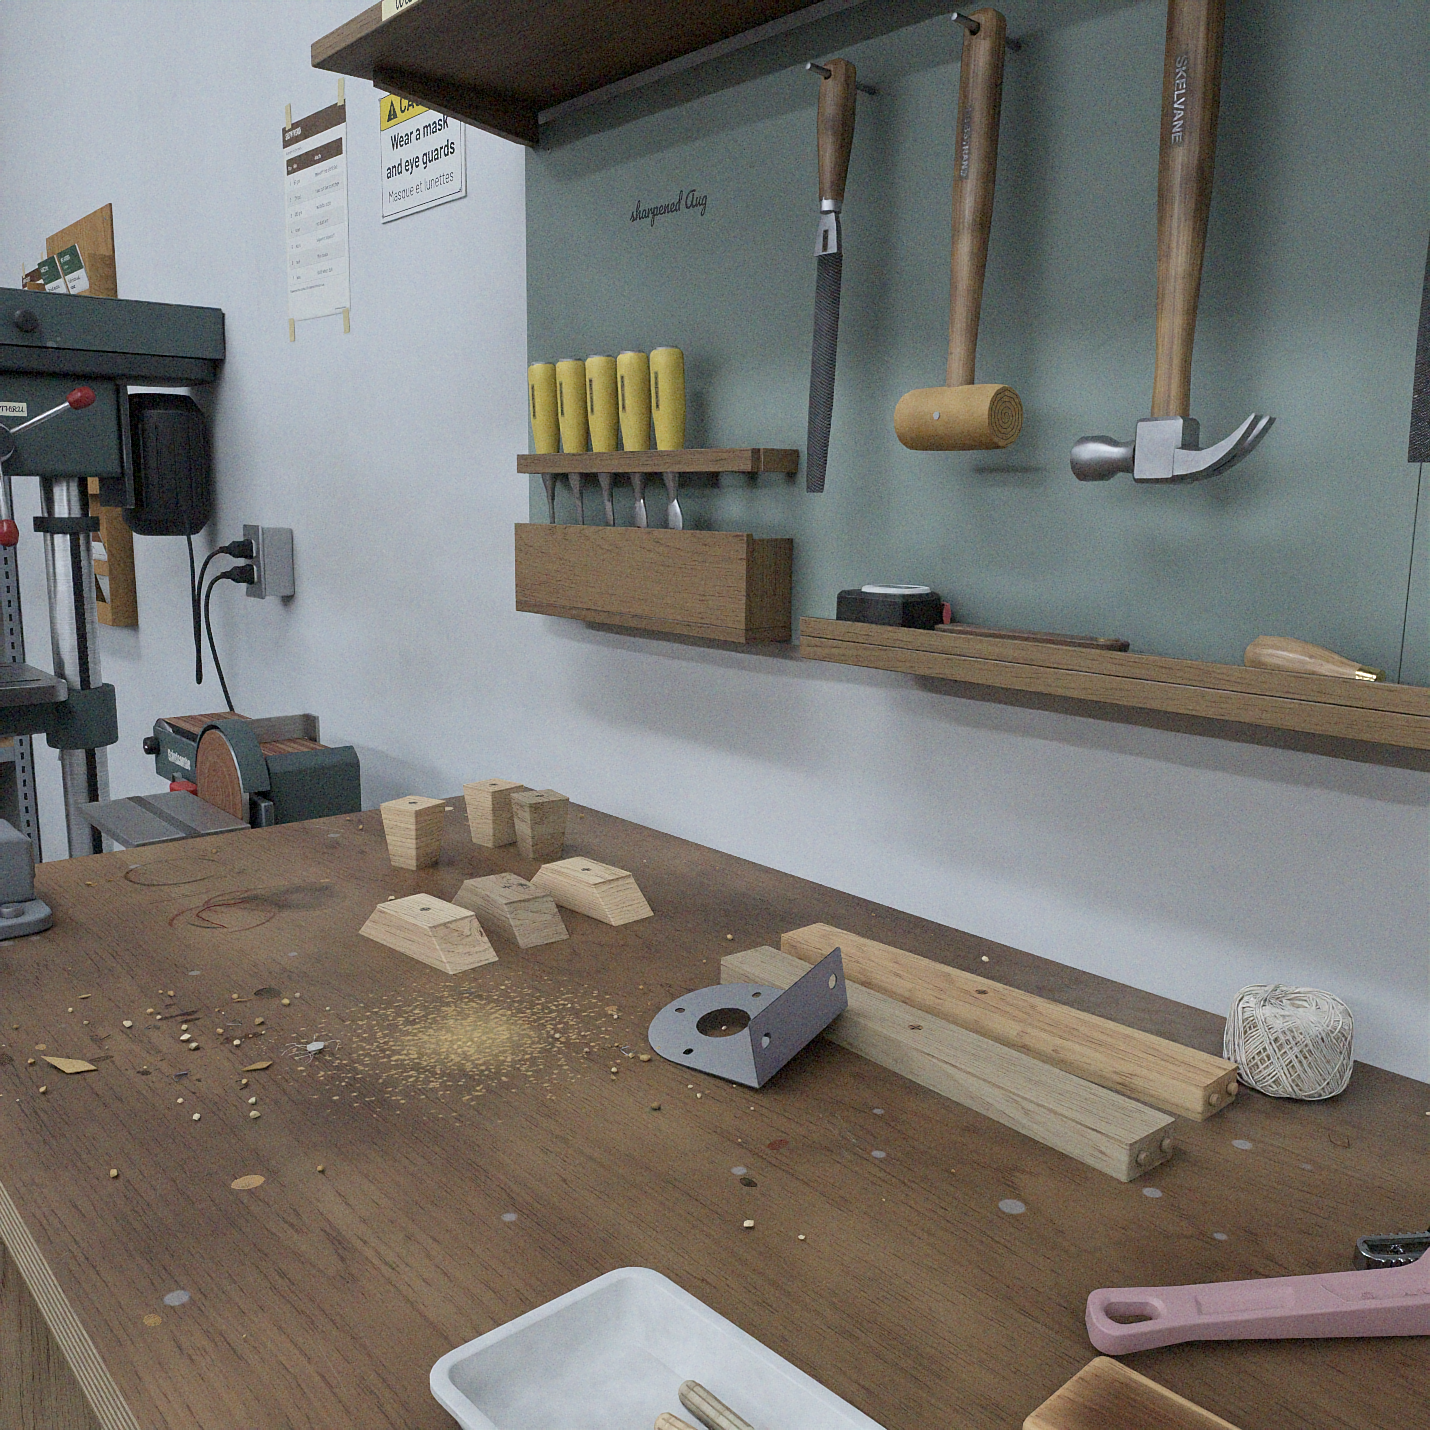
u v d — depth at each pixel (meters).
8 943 0.995
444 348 1.594
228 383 2.146
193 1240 0.605
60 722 2.114
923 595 0.965
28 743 3.487
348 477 1.837
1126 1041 0.789
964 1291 0.574
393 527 1.747
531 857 1.237
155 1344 0.530
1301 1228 0.625
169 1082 0.766
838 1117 0.734
